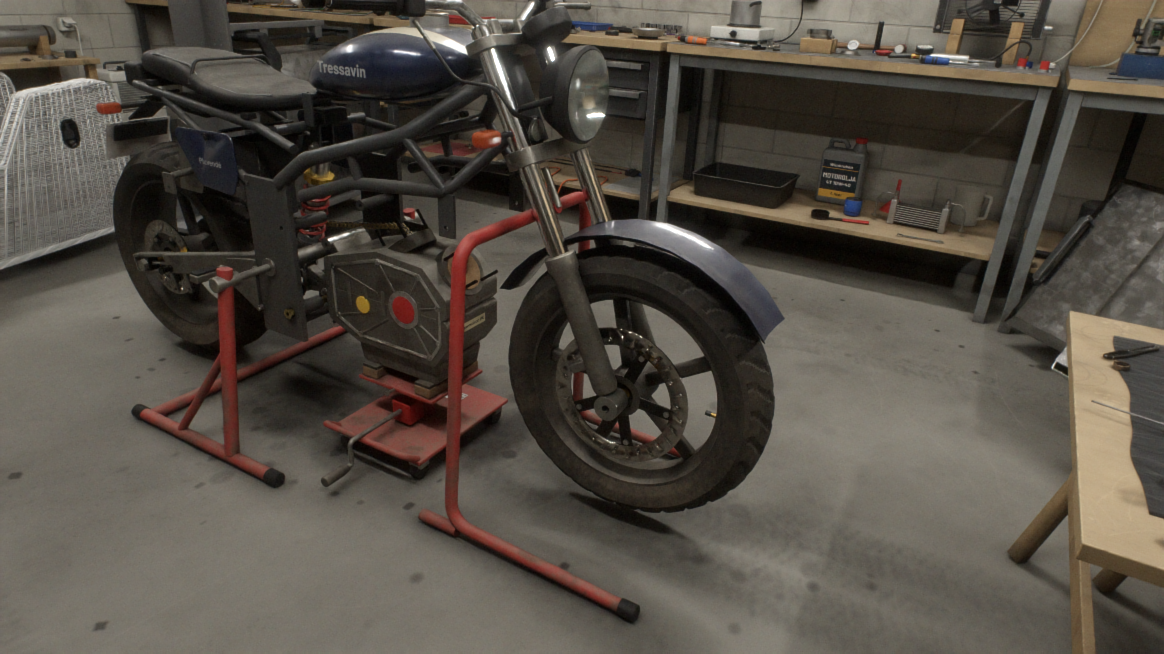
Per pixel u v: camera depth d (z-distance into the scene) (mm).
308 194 1619
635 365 1487
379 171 1976
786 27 3358
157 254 2043
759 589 1518
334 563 1533
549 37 1370
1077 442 1029
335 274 1801
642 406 1513
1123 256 2345
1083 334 1367
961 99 3108
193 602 1423
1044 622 1470
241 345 2247
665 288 1400
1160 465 982
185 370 2234
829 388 2305
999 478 1908
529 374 1641
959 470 1933
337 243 1833
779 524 1706
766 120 3543
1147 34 2468
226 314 1690
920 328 2754
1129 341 1343
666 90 3363
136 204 2202
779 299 2954
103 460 1815
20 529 1584
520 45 1414
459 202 4023
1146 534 854
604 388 1466
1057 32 2870
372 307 1774
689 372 1490
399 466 1845
